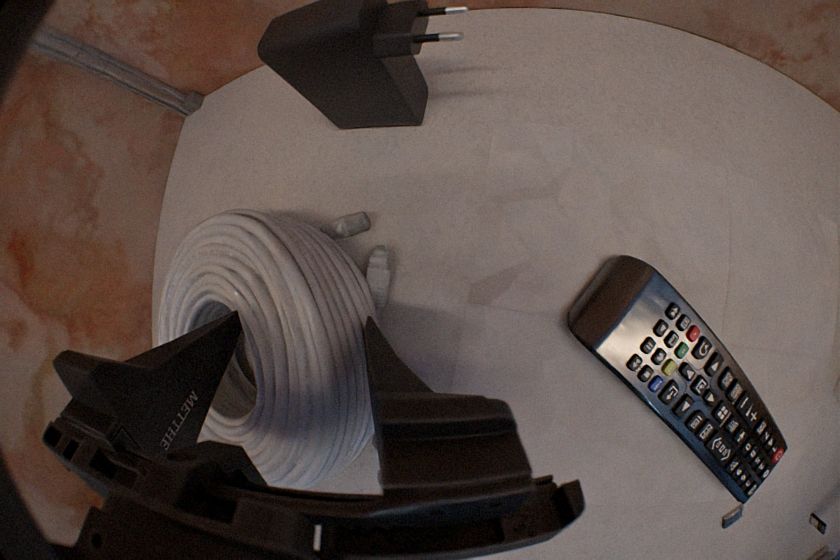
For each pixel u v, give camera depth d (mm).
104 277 178
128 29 96
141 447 52
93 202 155
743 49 88
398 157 160
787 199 90
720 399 89
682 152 116
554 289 135
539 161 139
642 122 123
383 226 160
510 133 143
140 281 223
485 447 52
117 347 191
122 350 197
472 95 150
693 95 111
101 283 174
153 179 223
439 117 155
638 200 124
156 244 239
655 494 109
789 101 79
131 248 209
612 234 128
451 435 53
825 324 73
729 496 90
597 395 126
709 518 92
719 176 108
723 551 79
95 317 167
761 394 93
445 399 56
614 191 128
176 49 148
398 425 50
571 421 128
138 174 203
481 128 148
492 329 142
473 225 147
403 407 53
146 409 59
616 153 127
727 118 104
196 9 114
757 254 100
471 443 52
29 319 88
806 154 78
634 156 124
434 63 158
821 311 76
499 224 143
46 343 106
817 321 77
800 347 83
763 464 70
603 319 112
